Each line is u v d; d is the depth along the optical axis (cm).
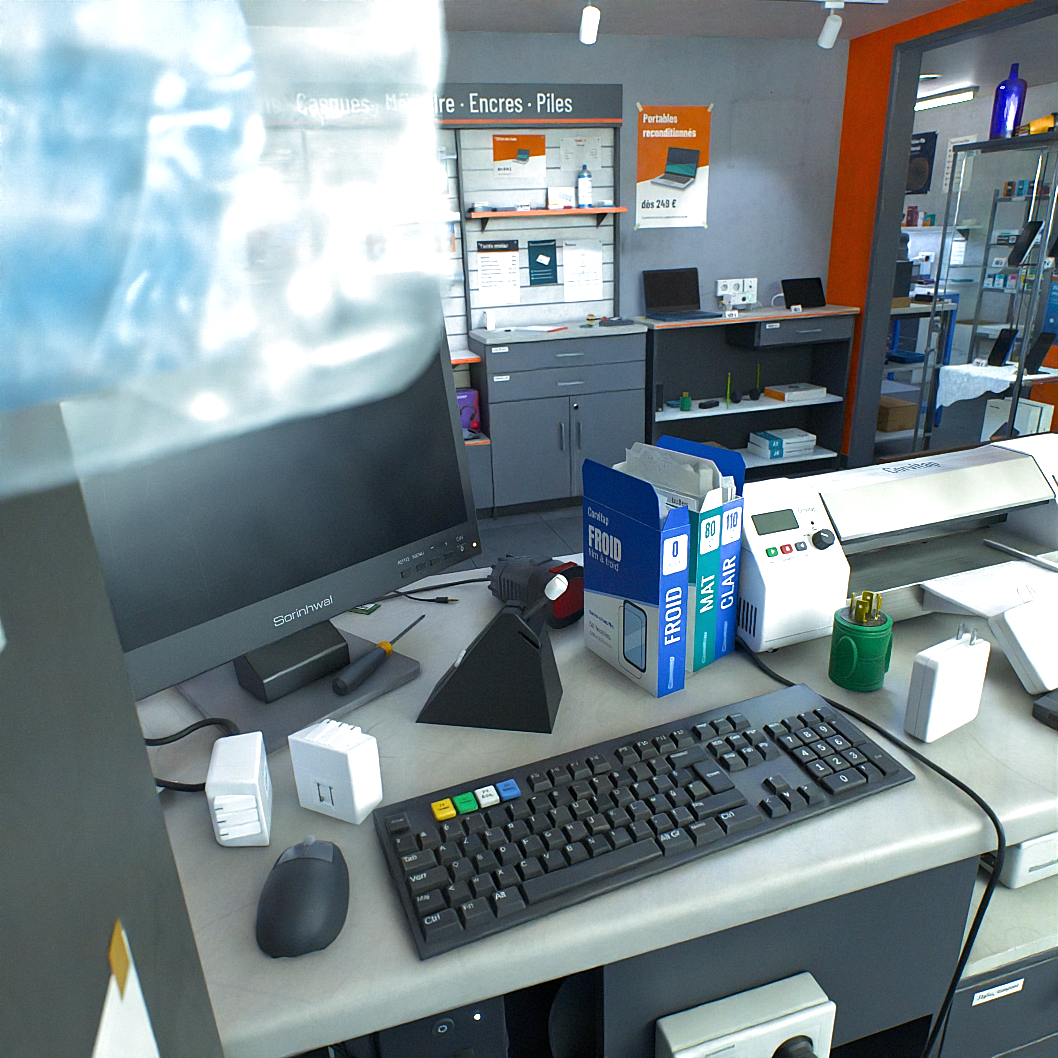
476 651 77.5
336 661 87.5
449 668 85.3
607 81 380.1
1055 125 252.9
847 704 80.1
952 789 67.8
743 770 69.2
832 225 438.6
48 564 28.0
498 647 77.0
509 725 78.1
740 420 460.9
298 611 81.3
